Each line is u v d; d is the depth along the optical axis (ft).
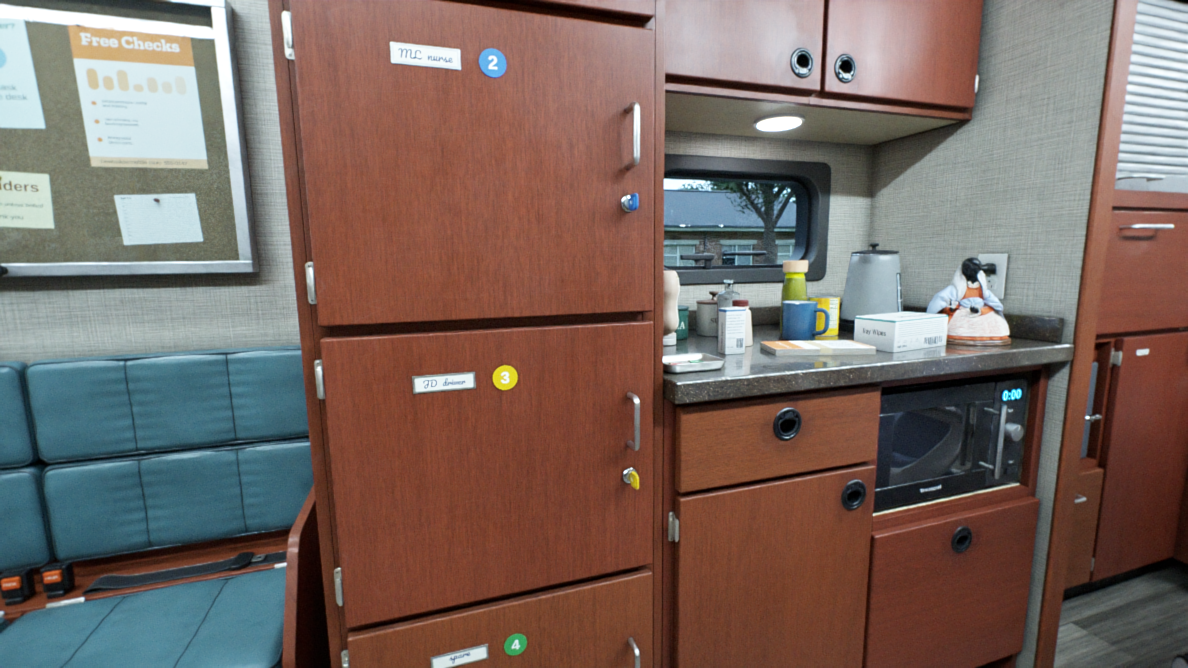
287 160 2.223
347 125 2.218
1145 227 4.492
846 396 3.292
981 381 3.891
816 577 3.415
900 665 3.791
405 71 2.260
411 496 2.511
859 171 5.385
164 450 3.639
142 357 3.528
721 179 5.075
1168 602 5.382
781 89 3.796
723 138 4.845
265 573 3.518
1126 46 3.550
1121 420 4.965
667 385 2.899
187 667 2.718
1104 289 4.626
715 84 3.648
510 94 2.410
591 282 2.656
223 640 2.901
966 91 4.288
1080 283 3.779
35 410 3.372
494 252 2.482
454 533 2.603
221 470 3.740
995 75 4.244
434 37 2.279
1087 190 3.704
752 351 3.707
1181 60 4.709
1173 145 4.828
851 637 3.593
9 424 3.332
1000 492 4.012
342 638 2.563
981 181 4.397
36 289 3.419
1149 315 4.886
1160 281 4.870
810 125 4.540
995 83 4.247
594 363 2.720
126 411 3.538
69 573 3.406
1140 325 4.862
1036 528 4.147
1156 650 4.733
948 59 4.185
